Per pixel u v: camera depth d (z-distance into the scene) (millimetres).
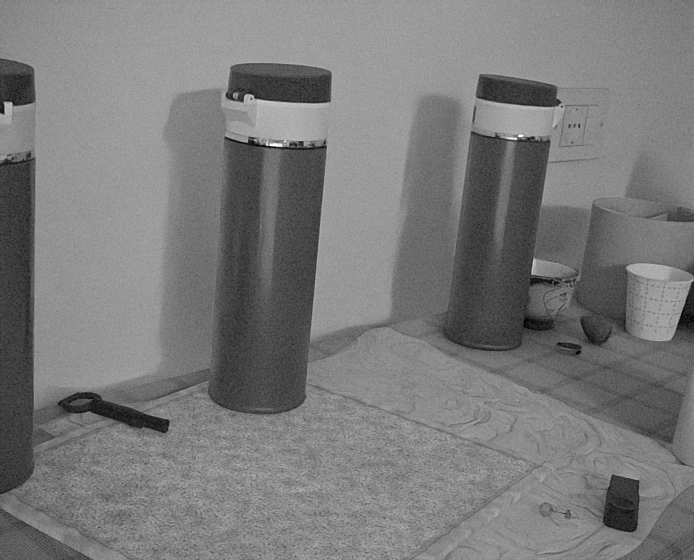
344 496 572
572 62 1091
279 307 649
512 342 855
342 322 933
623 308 971
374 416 684
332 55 838
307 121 621
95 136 699
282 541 519
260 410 666
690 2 1239
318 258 889
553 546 549
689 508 608
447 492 588
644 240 950
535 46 1036
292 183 628
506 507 584
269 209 629
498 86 796
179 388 710
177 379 725
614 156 1205
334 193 882
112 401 678
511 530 561
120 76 701
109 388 763
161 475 575
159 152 740
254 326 650
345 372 769
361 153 893
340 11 831
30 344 536
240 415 664
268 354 656
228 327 657
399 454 631
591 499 606
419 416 702
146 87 718
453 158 987
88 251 719
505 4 983
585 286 1004
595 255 987
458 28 942
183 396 685
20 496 538
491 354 842
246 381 661
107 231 726
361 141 889
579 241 1199
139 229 745
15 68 500
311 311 675
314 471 598
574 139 1116
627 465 657
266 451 617
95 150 702
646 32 1184
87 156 698
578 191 1168
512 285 836
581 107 1110
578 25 1081
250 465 597
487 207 819
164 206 756
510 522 570
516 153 804
